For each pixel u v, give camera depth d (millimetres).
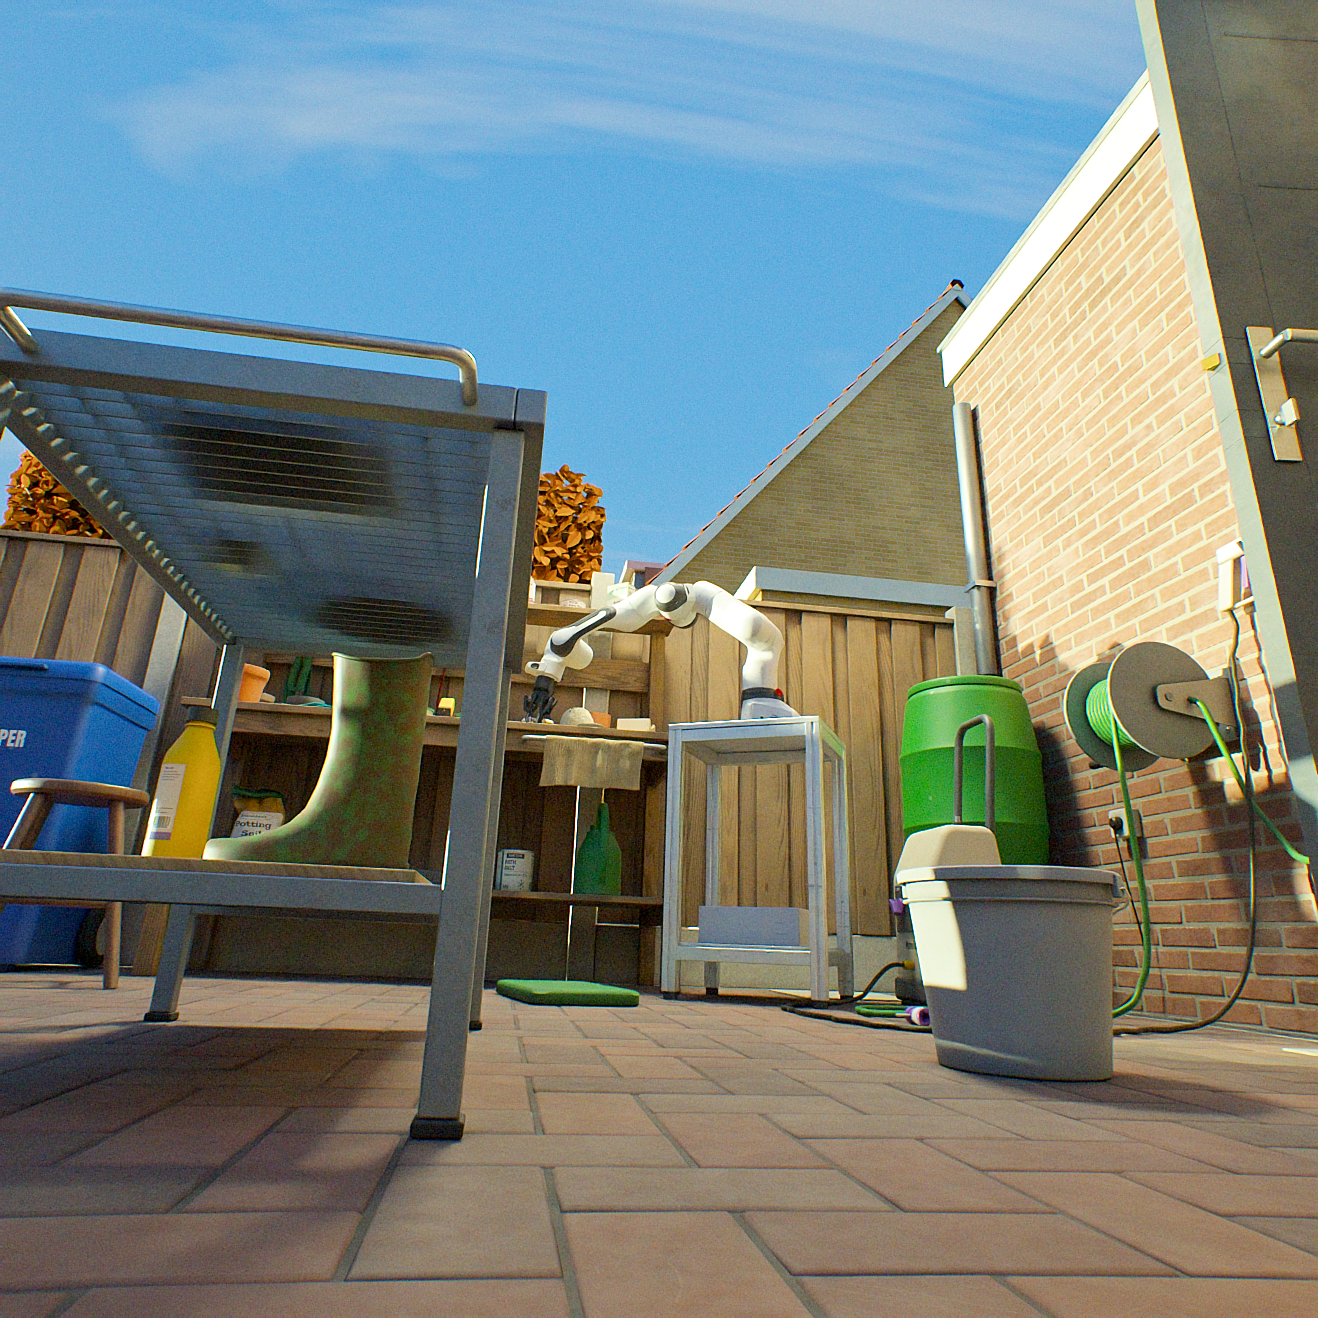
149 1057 1022
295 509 1139
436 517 1134
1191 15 1665
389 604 1426
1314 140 1577
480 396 878
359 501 1093
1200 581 2614
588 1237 469
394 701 1272
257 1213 486
